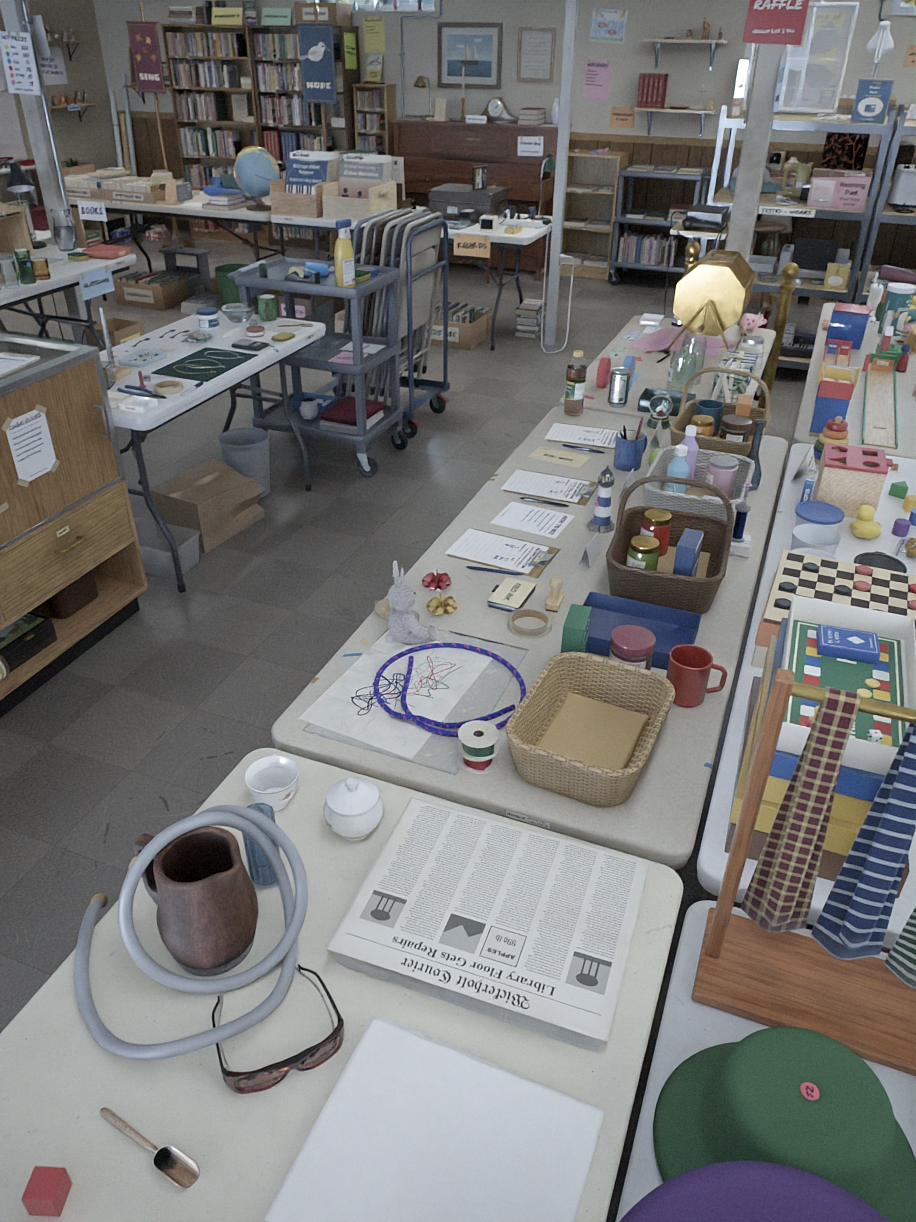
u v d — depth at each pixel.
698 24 6.817
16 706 2.827
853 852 1.060
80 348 2.782
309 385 5.370
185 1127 1.035
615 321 6.607
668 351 3.513
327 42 6.828
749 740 1.439
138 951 1.142
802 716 1.329
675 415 2.942
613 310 6.864
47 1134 1.027
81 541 2.837
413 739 1.600
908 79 6.514
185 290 6.915
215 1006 1.140
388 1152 0.995
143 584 3.225
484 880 1.294
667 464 2.479
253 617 3.264
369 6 7.675
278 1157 1.008
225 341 3.598
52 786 2.533
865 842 1.047
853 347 3.588
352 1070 1.073
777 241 6.526
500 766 1.545
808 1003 1.155
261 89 8.010
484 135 7.442
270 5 7.907
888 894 1.073
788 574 1.875
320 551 3.678
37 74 4.733
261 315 3.828
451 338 5.998
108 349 3.176
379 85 7.713
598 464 2.618
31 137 4.939
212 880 1.110
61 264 4.712
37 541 2.713
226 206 6.086
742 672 1.779
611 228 7.471
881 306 3.899
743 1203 0.801
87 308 4.949
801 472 2.585
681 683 1.655
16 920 2.154
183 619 3.249
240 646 3.111
